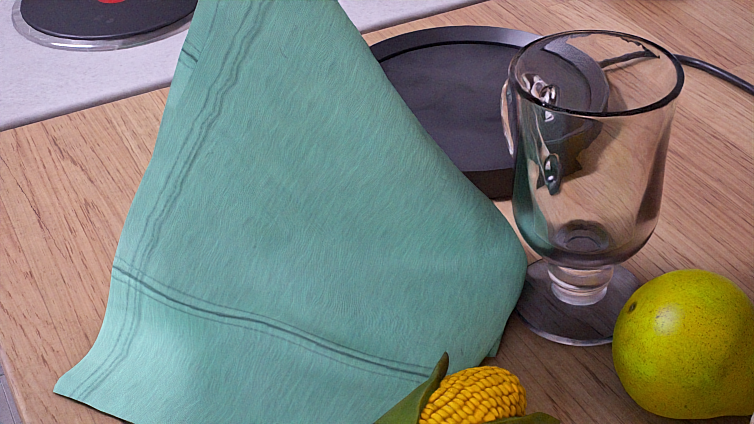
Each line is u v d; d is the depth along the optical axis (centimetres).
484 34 83.8
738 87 80.3
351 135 57.6
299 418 56.5
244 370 58.5
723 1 90.4
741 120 77.0
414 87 79.0
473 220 61.7
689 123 77.0
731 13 88.8
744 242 67.0
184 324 60.4
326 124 57.3
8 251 69.2
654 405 54.0
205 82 56.3
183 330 60.5
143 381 59.7
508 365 59.9
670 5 90.2
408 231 61.6
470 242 62.5
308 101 56.6
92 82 84.2
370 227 61.2
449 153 72.6
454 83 79.2
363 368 58.3
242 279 60.3
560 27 88.2
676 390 52.7
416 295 61.0
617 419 56.7
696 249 66.7
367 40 87.9
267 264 60.5
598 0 91.4
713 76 81.6
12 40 89.8
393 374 57.8
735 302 53.1
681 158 73.9
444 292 61.4
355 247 61.5
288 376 58.0
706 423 56.2
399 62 81.8
